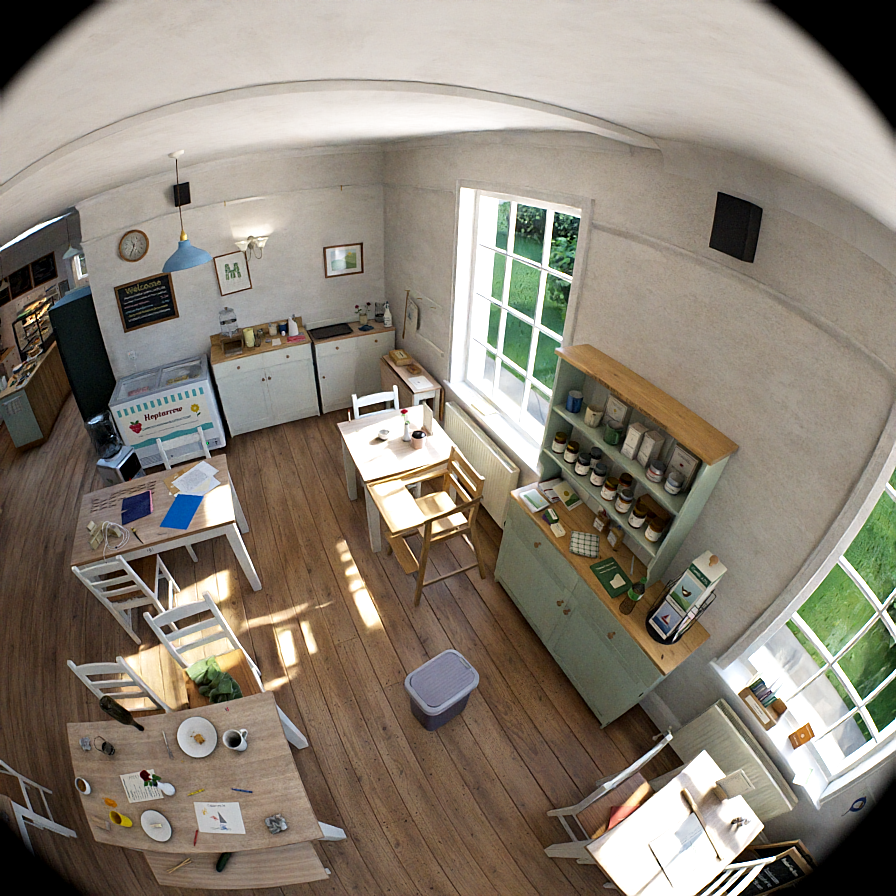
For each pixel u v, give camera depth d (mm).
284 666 2394
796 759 1028
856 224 611
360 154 3504
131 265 3115
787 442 1177
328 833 1257
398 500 2532
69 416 4596
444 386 3762
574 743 2023
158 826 928
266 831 1069
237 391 3991
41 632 2155
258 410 4219
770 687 1302
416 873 1407
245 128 1366
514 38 428
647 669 1630
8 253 3934
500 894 1277
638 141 1188
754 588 1398
